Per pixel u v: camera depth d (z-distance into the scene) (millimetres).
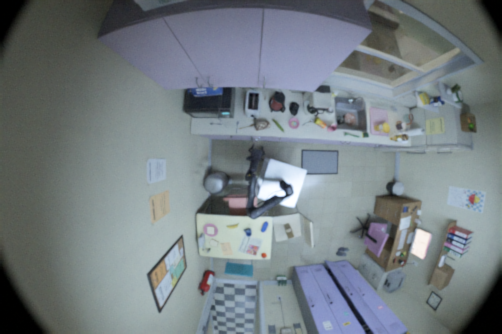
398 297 1493
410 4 363
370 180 2522
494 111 630
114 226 580
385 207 2192
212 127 1612
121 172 668
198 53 641
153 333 613
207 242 1782
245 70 822
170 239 1157
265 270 2522
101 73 470
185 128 1509
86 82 404
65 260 281
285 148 2522
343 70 1418
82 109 410
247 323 2522
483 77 477
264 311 1789
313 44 546
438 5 283
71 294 250
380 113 1525
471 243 785
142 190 848
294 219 2062
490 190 685
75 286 281
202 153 2112
